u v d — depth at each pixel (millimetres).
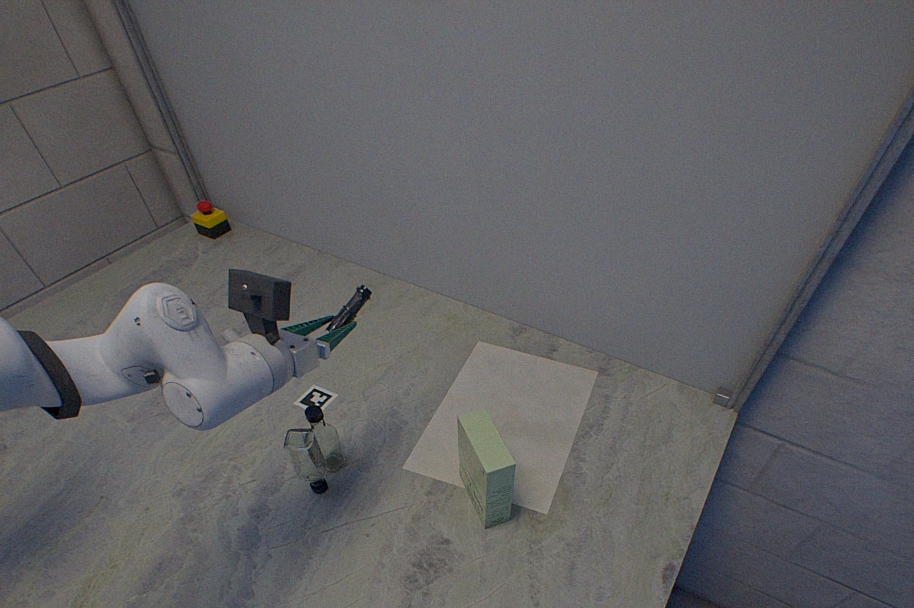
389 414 1053
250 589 820
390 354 1164
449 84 917
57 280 1456
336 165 1174
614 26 741
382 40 920
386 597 818
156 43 1180
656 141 820
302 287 1311
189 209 1646
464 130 964
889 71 638
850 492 1158
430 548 872
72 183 1390
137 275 1329
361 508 917
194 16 1078
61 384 484
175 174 1553
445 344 1188
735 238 864
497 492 814
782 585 1511
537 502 932
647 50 742
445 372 1132
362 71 981
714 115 758
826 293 889
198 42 1121
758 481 1272
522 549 875
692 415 1072
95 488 929
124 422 1025
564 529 900
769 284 890
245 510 908
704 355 1054
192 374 521
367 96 1013
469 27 836
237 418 1038
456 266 1214
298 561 852
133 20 1155
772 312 922
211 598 809
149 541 867
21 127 1251
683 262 938
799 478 1202
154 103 1283
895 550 1211
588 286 1075
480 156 986
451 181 1056
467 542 881
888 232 784
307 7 945
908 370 912
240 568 841
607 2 726
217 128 1276
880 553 1240
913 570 1227
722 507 1403
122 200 1515
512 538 887
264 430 1021
